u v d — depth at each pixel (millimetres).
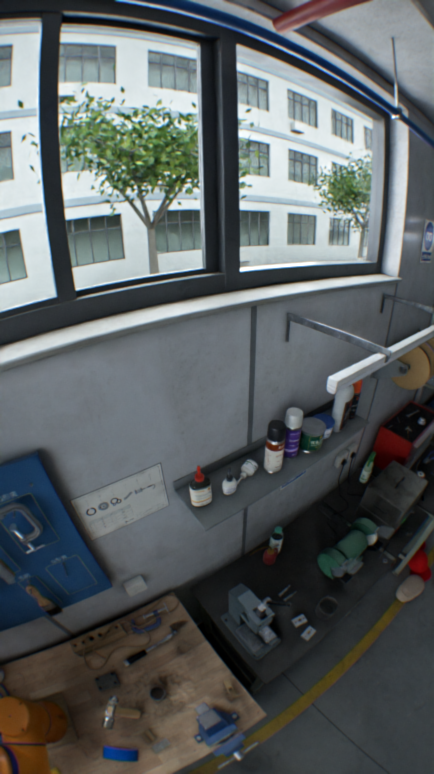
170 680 899
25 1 245
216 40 535
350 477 1937
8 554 672
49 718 605
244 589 1031
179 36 496
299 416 1040
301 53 395
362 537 1326
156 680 895
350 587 1263
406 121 653
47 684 798
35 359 560
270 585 1322
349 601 1197
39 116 438
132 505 925
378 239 1316
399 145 1051
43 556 750
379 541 1356
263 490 1000
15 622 771
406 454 1767
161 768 558
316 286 1023
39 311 637
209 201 799
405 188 1134
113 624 1040
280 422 1011
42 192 535
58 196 555
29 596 770
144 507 960
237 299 844
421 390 2282
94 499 825
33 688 764
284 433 995
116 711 589
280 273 1029
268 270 993
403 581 1847
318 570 1372
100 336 628
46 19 305
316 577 1338
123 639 1049
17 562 700
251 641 1037
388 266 1380
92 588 931
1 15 243
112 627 1033
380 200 1220
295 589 1291
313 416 1247
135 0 221
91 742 614
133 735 670
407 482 1513
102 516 868
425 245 1440
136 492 912
